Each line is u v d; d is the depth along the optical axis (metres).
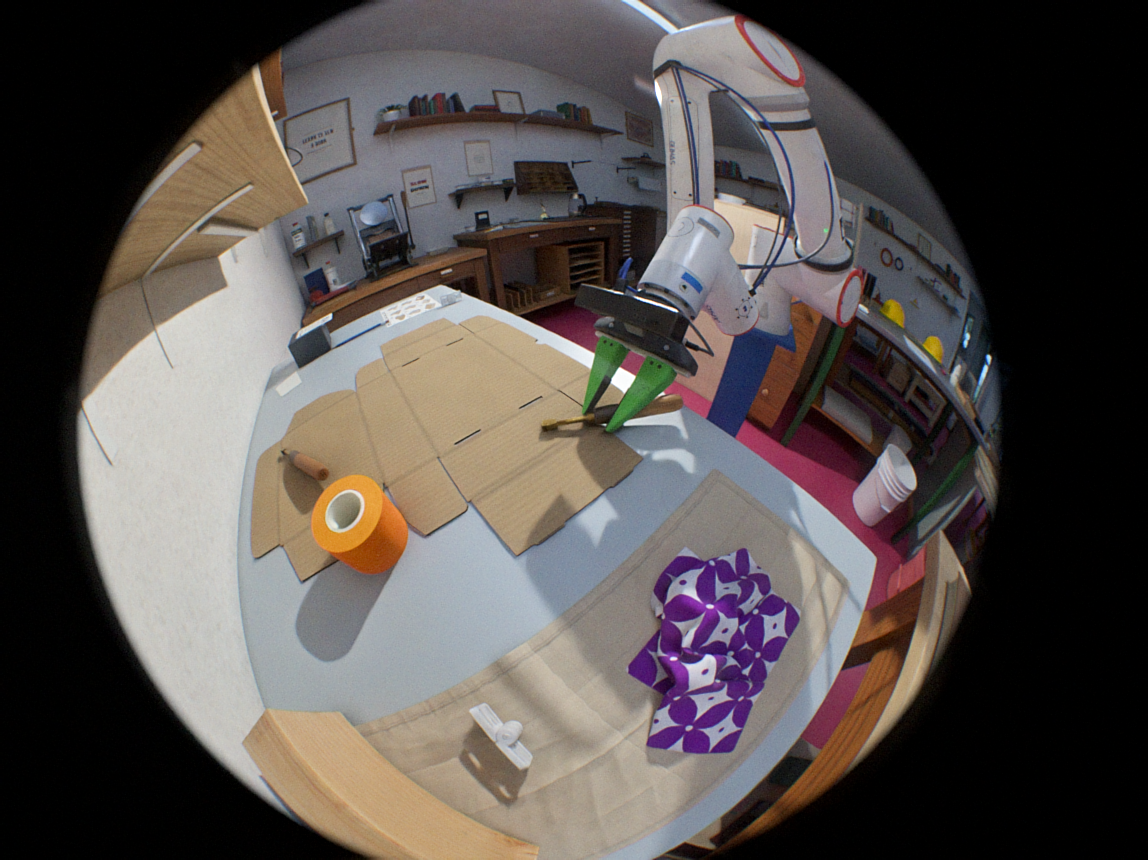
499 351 0.484
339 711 0.118
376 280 1.410
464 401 0.393
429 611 0.202
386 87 0.722
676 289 0.256
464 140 1.400
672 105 0.180
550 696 0.144
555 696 0.145
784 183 0.187
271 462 0.337
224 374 0.340
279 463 0.335
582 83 1.318
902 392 1.431
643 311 0.235
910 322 1.074
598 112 1.662
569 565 0.228
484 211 1.770
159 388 0.128
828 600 0.144
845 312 0.262
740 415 0.620
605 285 2.499
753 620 0.157
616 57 0.759
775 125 0.104
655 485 0.276
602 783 0.086
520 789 0.086
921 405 1.064
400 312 0.728
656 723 0.116
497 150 1.593
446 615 0.200
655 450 0.308
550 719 0.133
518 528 0.254
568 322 2.365
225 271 0.354
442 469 0.310
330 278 1.403
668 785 0.071
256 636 0.147
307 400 0.458
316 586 0.209
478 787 0.085
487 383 0.418
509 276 2.449
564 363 0.440
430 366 0.473
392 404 0.406
